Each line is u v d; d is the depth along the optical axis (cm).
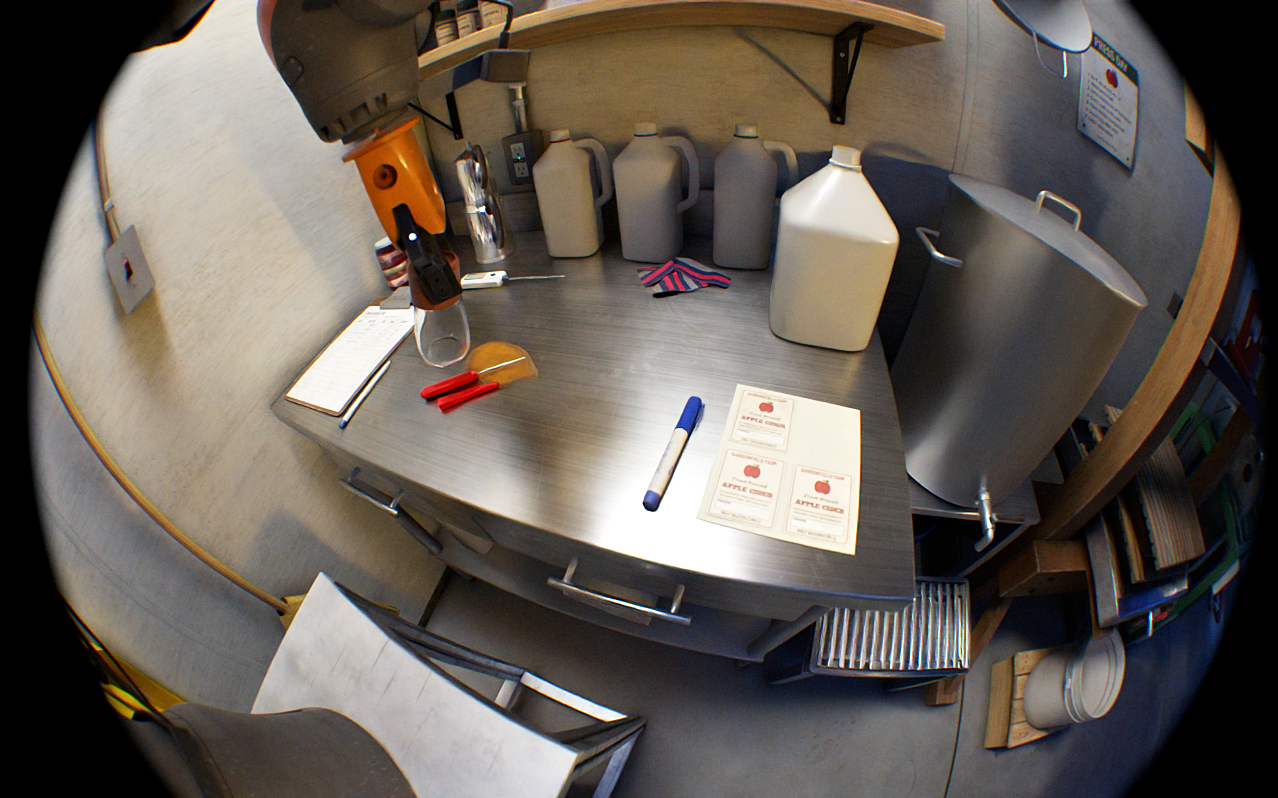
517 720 26.7
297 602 50.8
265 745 9.3
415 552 98.1
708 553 31.6
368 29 12.3
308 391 50.9
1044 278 26.3
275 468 53.5
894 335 81.5
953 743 58.8
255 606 43.6
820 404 42.3
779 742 74.9
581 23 39.3
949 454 48.2
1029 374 32.8
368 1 9.7
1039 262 26.1
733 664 93.8
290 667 23.9
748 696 86.3
